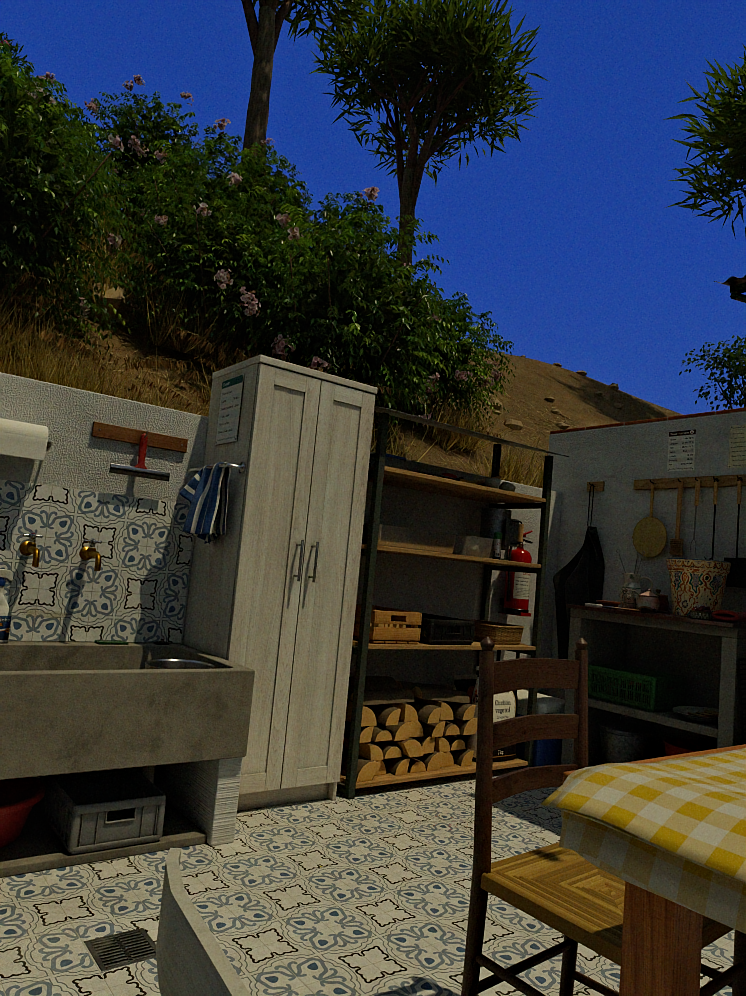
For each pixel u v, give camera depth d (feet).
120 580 9.630
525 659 5.032
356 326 15.372
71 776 8.441
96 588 9.439
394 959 6.040
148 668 8.160
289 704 9.498
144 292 17.269
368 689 11.324
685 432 13.236
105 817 7.433
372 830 8.969
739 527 12.229
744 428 12.375
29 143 13.145
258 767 9.232
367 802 10.025
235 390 9.767
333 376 10.011
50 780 8.031
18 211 12.827
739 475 12.286
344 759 10.701
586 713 5.336
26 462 8.970
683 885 2.430
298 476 9.653
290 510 9.597
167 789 9.119
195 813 8.410
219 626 9.275
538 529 14.828
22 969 5.422
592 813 2.683
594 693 12.401
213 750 7.951
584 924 3.910
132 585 9.726
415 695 11.539
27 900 6.458
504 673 4.832
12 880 6.807
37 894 6.583
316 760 9.764
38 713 6.877
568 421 33.114
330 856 8.056
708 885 2.378
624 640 13.341
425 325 19.268
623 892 4.457
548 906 4.097
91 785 8.576
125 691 7.380
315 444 9.828
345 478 10.151
